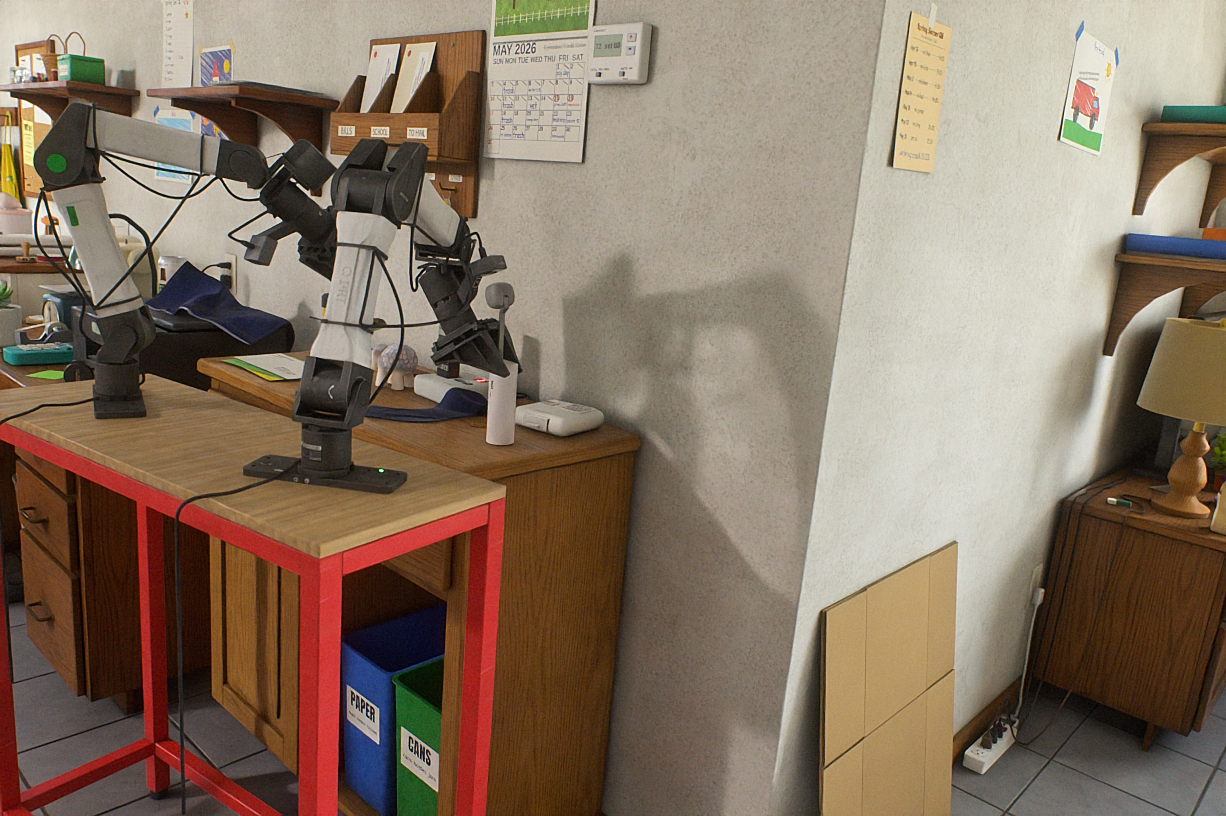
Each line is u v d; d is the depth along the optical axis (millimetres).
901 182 1388
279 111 2148
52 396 1455
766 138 1391
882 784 1710
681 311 1539
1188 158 2251
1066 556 2420
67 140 1309
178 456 1217
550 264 1742
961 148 1516
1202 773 2261
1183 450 2344
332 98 2193
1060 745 2334
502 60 1763
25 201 3908
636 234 1588
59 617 2059
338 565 997
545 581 1525
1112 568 2346
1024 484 2171
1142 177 2323
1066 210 1967
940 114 1434
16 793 1585
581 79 1628
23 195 3865
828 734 1539
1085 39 1827
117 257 1388
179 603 1083
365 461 1270
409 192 1211
